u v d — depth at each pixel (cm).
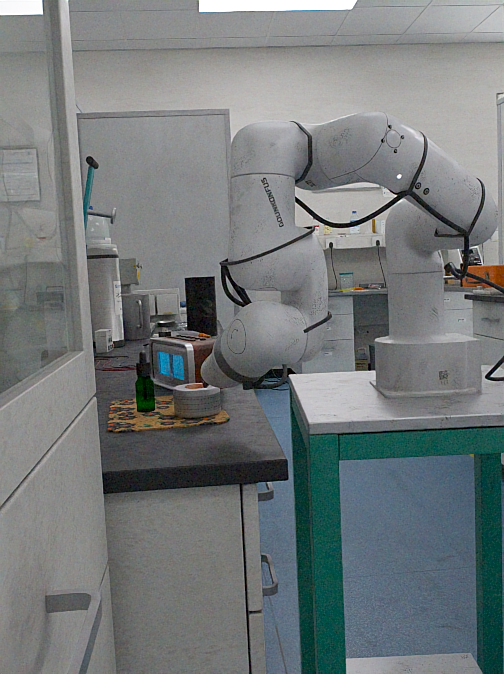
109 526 72.6
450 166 78.9
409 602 194.7
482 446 79.9
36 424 42.4
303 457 114.0
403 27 549.9
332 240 573.4
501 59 600.8
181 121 349.8
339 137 75.2
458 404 85.3
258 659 75.7
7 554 34.8
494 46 599.2
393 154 73.8
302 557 115.7
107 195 350.2
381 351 95.0
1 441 34.9
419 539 238.7
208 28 531.1
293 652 172.2
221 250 358.0
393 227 93.6
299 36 558.3
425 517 259.1
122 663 74.2
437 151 77.9
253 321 76.9
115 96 575.4
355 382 105.0
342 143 74.8
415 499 279.3
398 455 79.9
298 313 80.6
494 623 117.2
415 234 90.7
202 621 74.6
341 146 75.0
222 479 72.2
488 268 333.4
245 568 75.1
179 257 356.4
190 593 74.1
